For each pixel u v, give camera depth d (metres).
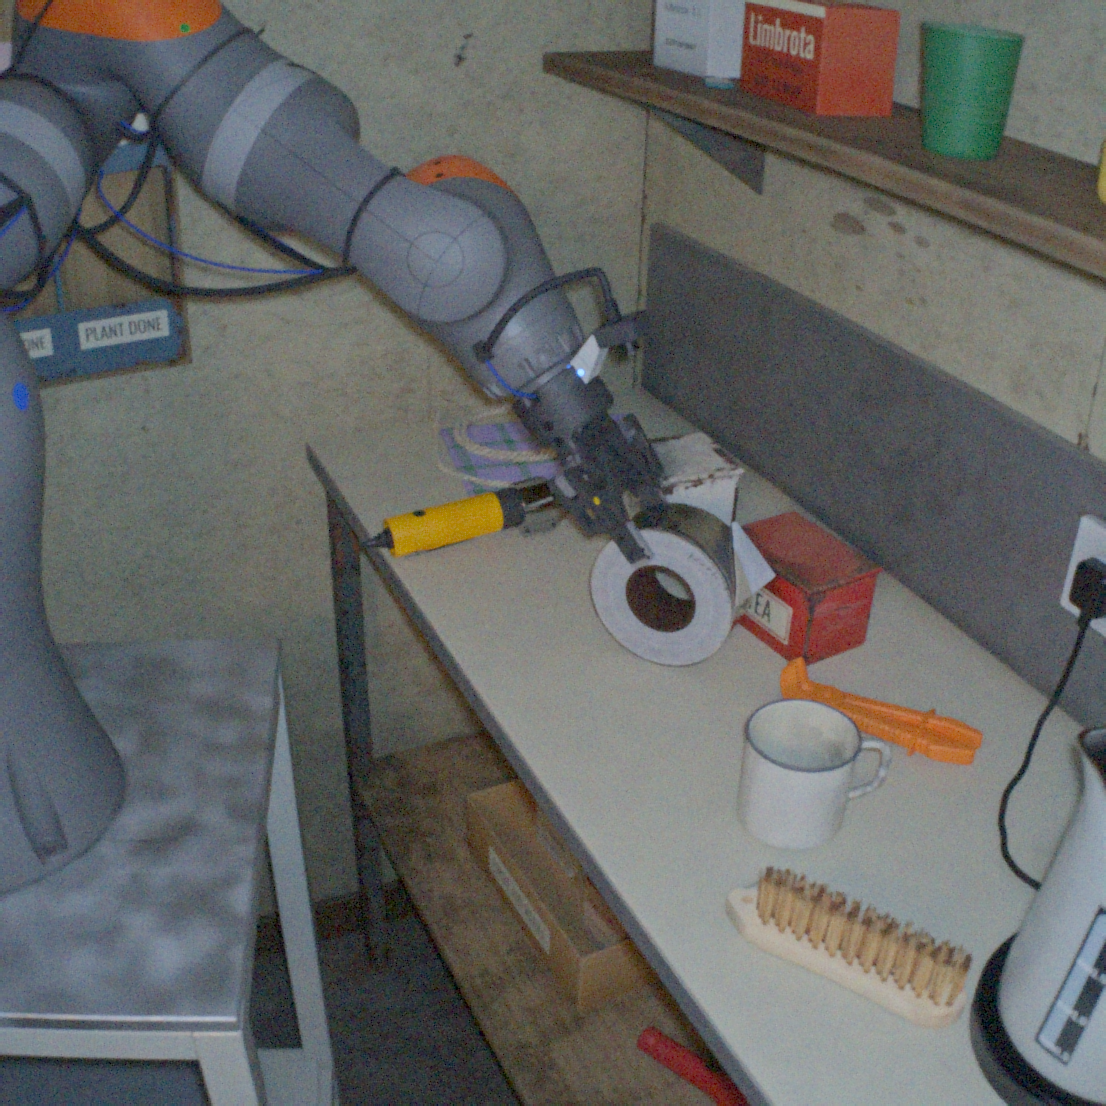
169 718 1.066
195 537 1.512
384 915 1.824
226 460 1.482
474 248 0.925
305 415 1.500
